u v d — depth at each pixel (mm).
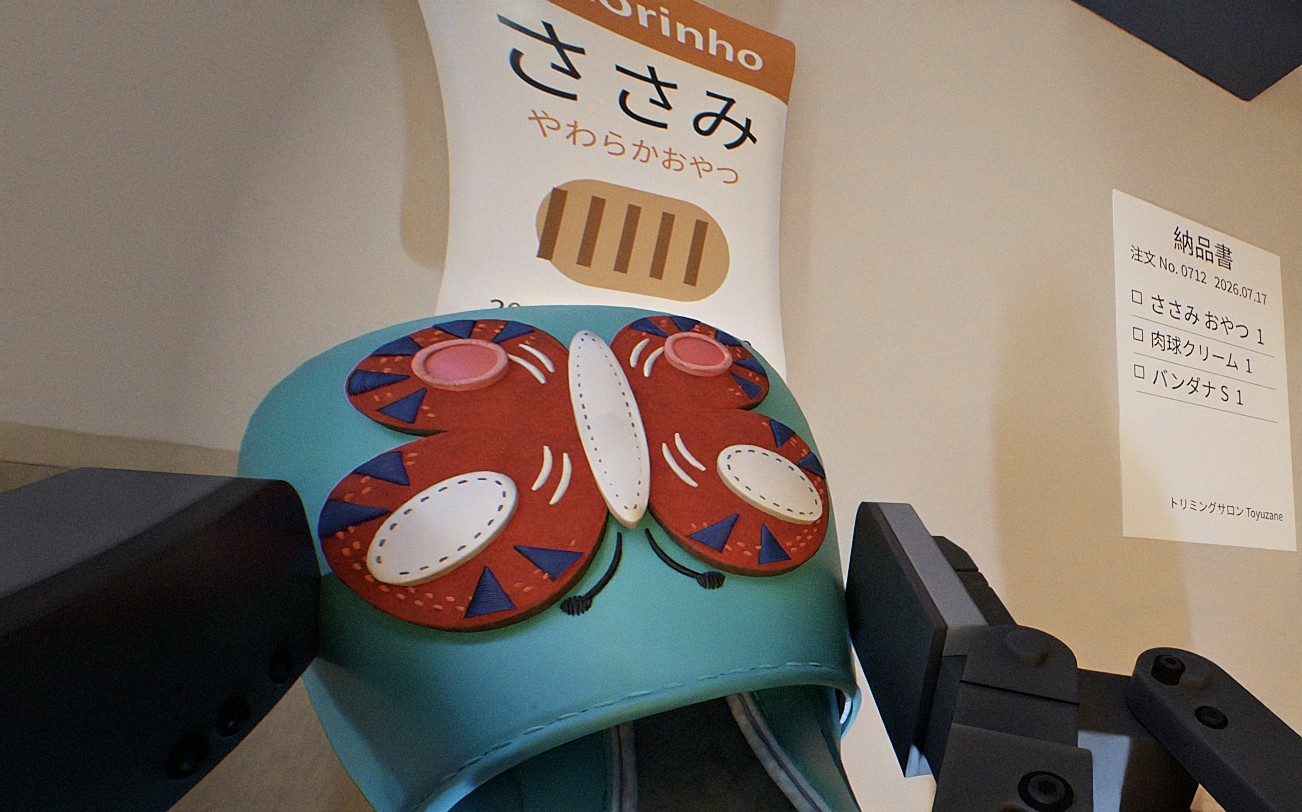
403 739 86
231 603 80
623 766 92
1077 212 325
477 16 201
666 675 90
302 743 175
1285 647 369
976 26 306
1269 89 413
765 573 105
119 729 71
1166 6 338
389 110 199
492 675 86
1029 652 86
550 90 205
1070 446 309
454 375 103
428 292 196
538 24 207
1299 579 380
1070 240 321
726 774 128
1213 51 363
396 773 87
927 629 93
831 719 122
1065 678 86
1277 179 407
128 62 185
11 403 171
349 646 91
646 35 222
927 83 290
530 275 200
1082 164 330
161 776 76
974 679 82
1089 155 332
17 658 65
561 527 94
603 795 89
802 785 101
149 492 80
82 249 177
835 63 269
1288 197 410
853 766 246
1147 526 327
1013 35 316
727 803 127
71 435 172
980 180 299
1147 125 355
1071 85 331
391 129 199
